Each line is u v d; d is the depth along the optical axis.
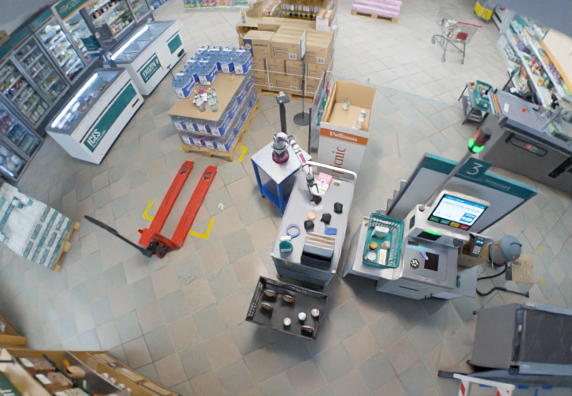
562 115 3.116
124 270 2.928
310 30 3.318
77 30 4.101
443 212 1.765
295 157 2.544
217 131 3.072
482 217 1.985
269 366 2.424
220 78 3.261
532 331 1.614
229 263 2.942
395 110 3.923
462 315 2.512
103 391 1.686
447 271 1.931
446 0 6.426
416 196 2.065
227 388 2.323
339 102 2.463
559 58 1.020
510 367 1.603
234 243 3.048
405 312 2.595
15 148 3.506
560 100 2.944
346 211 2.232
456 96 4.100
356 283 2.778
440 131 3.711
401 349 2.420
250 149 3.657
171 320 2.656
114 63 3.624
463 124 3.781
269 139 3.723
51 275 2.894
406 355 2.386
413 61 4.578
